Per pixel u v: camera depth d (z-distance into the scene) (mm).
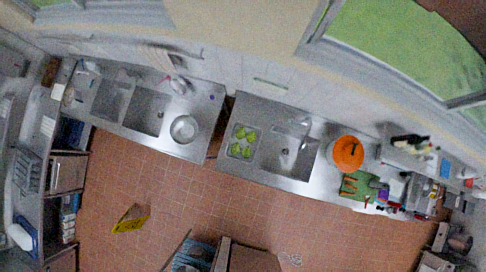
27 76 1411
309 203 2438
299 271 2353
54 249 1901
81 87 1648
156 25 782
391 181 1570
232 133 1568
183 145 1598
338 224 2410
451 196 2226
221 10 606
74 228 2362
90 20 794
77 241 2359
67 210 2156
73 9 760
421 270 1999
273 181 1575
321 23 596
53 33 998
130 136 1604
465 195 1398
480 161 824
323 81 908
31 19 782
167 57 1001
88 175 2458
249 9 567
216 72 1247
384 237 2381
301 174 1816
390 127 1043
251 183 2461
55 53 1580
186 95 1633
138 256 2362
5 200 1305
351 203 1556
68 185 2052
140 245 2378
